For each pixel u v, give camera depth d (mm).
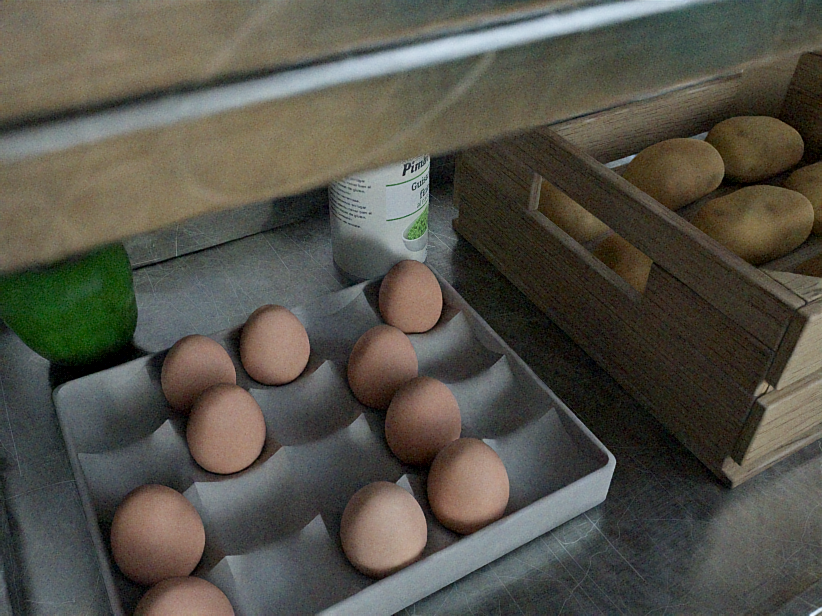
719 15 82
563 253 497
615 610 374
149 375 458
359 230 536
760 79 686
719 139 641
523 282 553
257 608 357
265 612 357
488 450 378
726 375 404
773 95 692
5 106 52
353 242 545
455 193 600
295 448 418
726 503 422
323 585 373
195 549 363
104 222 60
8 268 59
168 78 56
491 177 545
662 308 430
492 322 535
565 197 556
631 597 379
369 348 435
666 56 82
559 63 75
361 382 441
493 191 549
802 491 429
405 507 355
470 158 563
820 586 355
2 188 55
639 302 448
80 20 51
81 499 381
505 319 538
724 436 419
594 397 482
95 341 467
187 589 320
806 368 377
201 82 60
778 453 439
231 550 373
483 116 74
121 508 351
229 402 398
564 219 552
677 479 434
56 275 435
